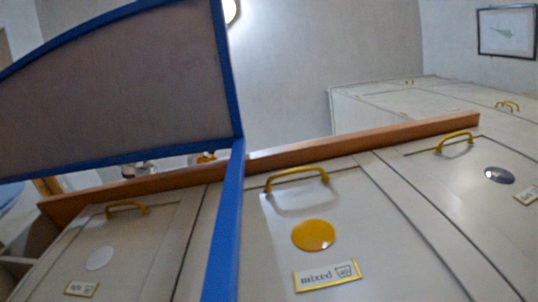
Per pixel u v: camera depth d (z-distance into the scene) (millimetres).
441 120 458
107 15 350
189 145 505
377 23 1703
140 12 373
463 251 189
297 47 1822
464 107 818
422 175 346
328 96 2040
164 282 259
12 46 1161
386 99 1179
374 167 412
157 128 503
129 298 241
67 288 256
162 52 423
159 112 485
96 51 404
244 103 2049
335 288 215
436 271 188
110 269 297
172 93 467
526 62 757
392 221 281
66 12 1460
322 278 231
